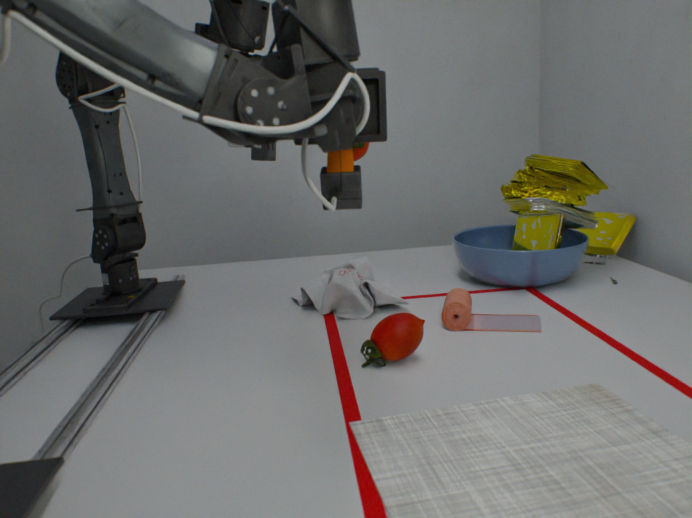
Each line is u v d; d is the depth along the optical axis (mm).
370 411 620
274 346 827
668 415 576
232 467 530
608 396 617
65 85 932
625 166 1258
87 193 1572
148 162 1572
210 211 1618
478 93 1631
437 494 470
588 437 541
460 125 1645
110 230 970
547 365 709
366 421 594
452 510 450
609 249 1207
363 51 1573
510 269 999
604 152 1337
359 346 808
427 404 628
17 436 612
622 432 546
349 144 513
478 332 834
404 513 449
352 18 502
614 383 651
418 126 1632
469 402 627
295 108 475
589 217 1073
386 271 1222
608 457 507
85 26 404
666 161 1120
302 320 934
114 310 951
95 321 995
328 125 509
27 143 1529
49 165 1546
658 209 1157
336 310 968
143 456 558
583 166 1032
